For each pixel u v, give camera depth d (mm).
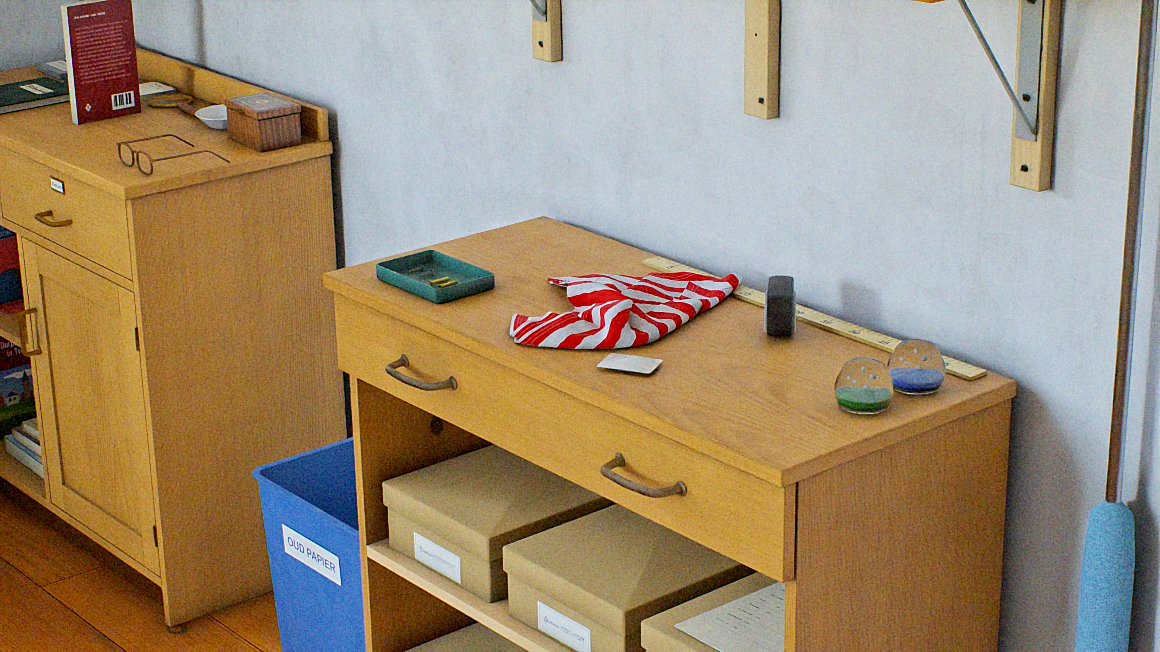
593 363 2675
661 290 2907
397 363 2912
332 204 3722
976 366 2672
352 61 3608
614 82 3088
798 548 2422
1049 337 2570
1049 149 2494
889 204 2723
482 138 3371
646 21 3003
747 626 2690
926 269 2700
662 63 2997
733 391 2580
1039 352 2587
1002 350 2633
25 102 3923
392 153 3579
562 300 2896
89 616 3775
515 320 2794
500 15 3260
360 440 3113
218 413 3681
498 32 3274
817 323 2782
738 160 2923
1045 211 2529
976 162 2594
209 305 3613
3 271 4184
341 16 3601
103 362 3703
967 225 2629
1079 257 2506
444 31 3382
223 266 3611
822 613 2480
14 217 3836
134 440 3666
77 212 3629
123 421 3696
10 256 4185
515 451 2774
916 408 2520
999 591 2698
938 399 2545
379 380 2993
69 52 3774
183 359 3607
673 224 3061
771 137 2862
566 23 3141
